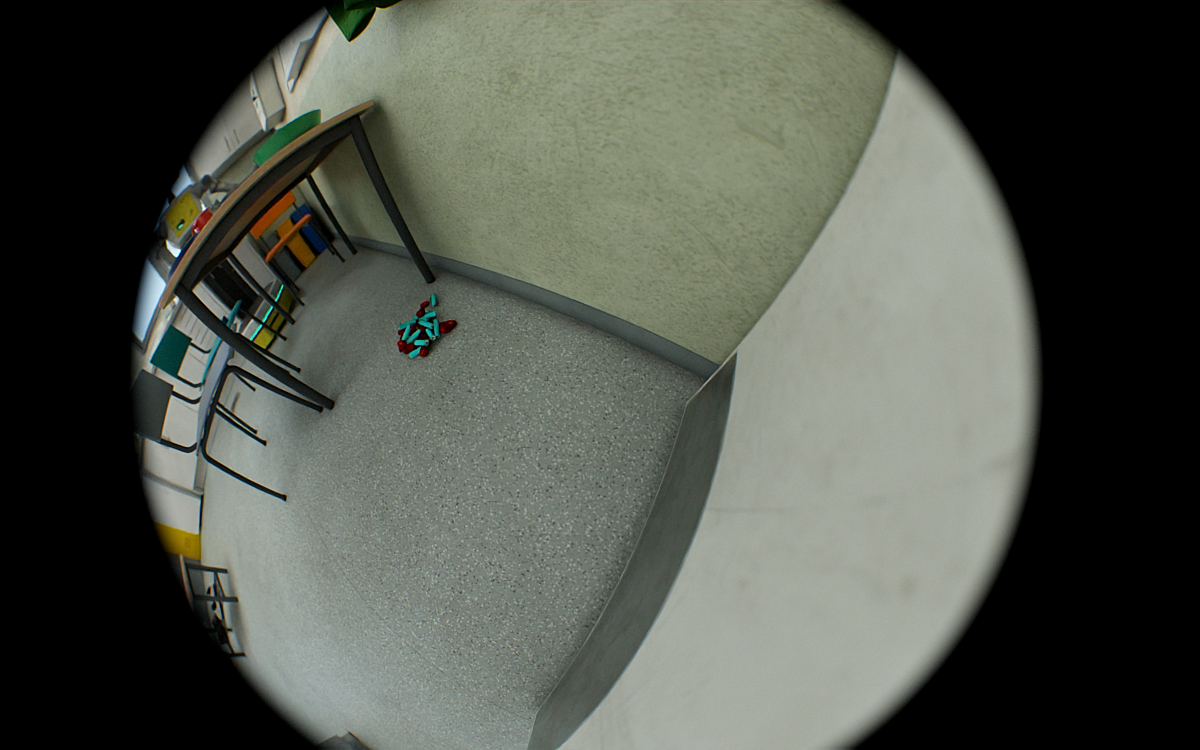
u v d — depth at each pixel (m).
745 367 0.310
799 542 0.098
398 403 0.612
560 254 0.540
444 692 0.226
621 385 0.637
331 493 0.467
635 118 0.219
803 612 0.060
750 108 0.135
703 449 0.357
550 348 0.688
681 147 0.232
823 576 0.065
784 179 0.189
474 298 0.786
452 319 0.746
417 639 0.309
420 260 0.734
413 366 0.667
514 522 0.487
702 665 0.091
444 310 0.767
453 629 0.345
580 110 0.233
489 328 0.724
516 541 0.467
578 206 0.405
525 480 0.532
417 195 0.538
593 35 0.110
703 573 0.183
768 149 0.169
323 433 0.553
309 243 1.208
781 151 0.160
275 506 0.387
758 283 0.346
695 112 0.177
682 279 0.436
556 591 0.416
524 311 0.751
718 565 0.169
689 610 0.161
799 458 0.139
